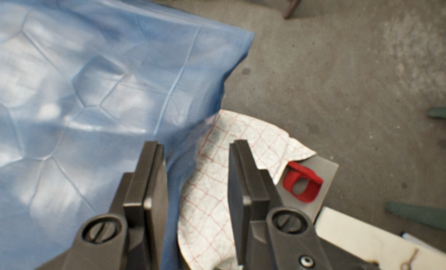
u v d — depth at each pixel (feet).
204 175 1.876
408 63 4.409
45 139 1.131
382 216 4.500
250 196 0.255
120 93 1.219
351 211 4.475
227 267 1.910
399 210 4.179
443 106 4.463
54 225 1.117
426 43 4.408
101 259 0.197
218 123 1.901
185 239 1.504
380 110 4.423
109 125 1.183
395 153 4.464
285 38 4.312
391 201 4.496
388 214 4.503
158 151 0.329
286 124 4.370
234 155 0.324
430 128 4.470
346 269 0.215
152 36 1.348
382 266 2.115
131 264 0.234
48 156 1.153
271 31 4.298
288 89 4.348
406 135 4.459
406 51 4.400
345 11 4.333
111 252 0.202
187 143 1.363
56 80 1.126
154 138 1.217
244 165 0.298
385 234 2.105
